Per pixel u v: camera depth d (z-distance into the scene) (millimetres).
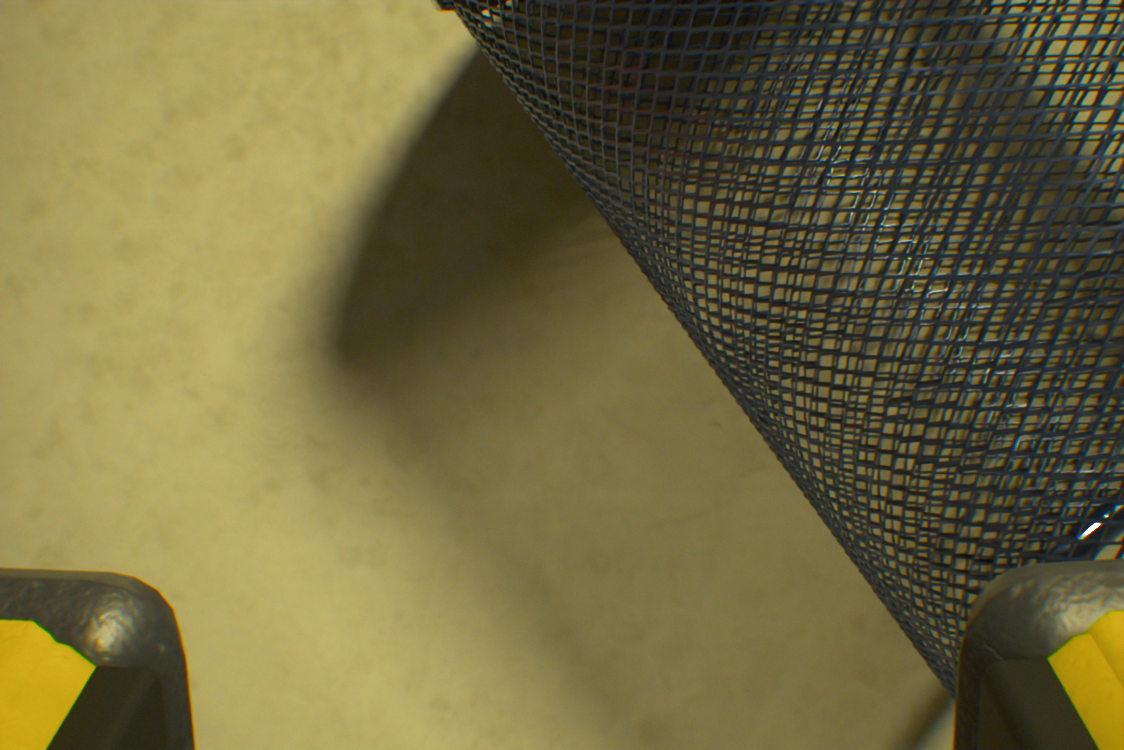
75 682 90
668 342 260
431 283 257
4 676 89
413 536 257
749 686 261
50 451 252
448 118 257
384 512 256
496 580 258
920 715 263
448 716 257
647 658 259
